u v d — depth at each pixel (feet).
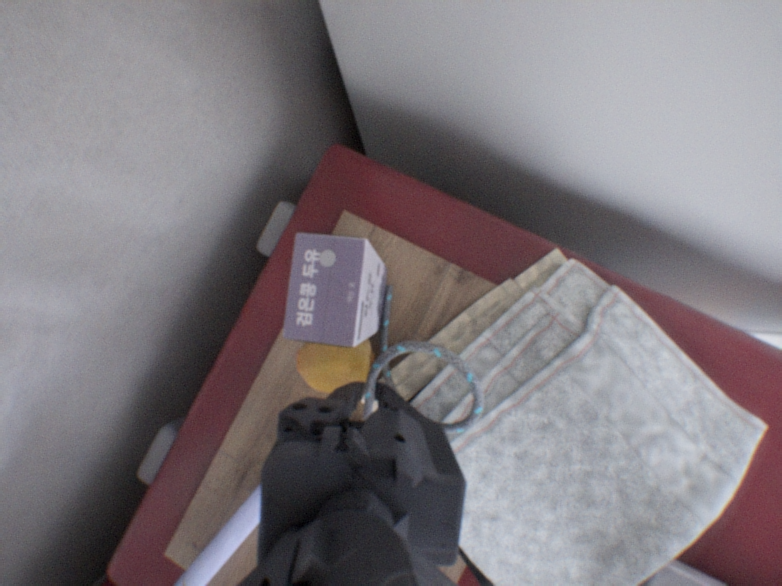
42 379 0.742
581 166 0.866
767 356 0.680
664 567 0.631
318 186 0.815
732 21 0.437
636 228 1.014
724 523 0.668
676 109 0.590
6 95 0.479
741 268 0.943
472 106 0.853
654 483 0.548
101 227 0.700
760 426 0.598
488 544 0.553
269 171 1.154
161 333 1.039
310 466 0.272
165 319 1.025
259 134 1.016
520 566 0.554
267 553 0.278
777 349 0.686
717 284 1.092
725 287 1.085
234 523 0.593
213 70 0.766
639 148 0.715
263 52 0.877
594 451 0.556
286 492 0.273
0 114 0.482
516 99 0.756
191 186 0.870
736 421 0.602
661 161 0.719
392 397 0.501
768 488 0.664
